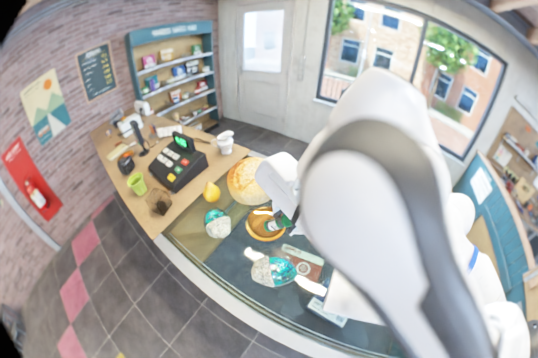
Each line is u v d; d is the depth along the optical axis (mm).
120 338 672
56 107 665
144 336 781
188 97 2318
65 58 514
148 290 1086
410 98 126
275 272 494
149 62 1507
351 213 76
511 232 598
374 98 142
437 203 57
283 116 2791
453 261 50
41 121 525
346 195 78
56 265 777
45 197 740
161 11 1230
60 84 606
